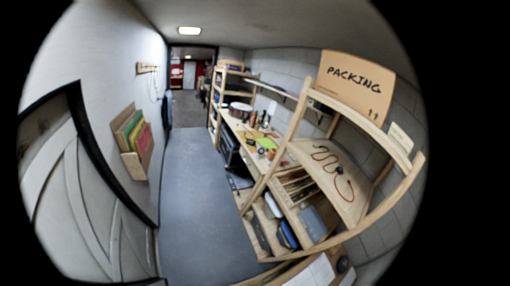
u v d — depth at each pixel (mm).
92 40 135
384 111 126
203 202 1459
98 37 159
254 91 1935
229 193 1631
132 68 608
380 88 118
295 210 619
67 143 186
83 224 174
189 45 1754
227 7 468
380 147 327
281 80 1338
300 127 1166
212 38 1418
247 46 1658
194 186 1644
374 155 382
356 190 344
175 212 1267
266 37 981
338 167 460
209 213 1342
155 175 1343
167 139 2463
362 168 487
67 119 184
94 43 157
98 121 345
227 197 1572
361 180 407
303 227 512
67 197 145
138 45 576
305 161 517
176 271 678
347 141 639
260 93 1841
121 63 442
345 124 645
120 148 562
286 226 669
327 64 325
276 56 1306
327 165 501
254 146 1176
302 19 361
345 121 642
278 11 382
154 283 359
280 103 1435
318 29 377
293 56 1034
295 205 641
